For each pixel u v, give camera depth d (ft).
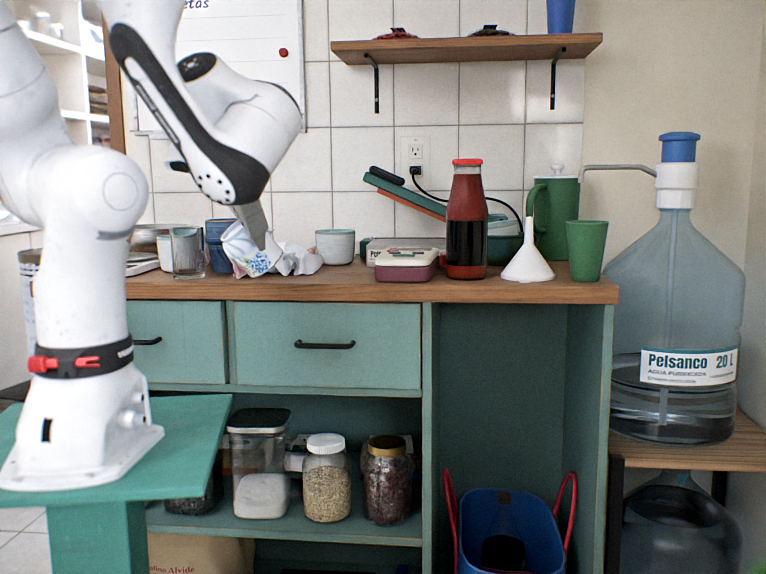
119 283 2.916
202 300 4.225
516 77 5.138
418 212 5.389
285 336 4.188
